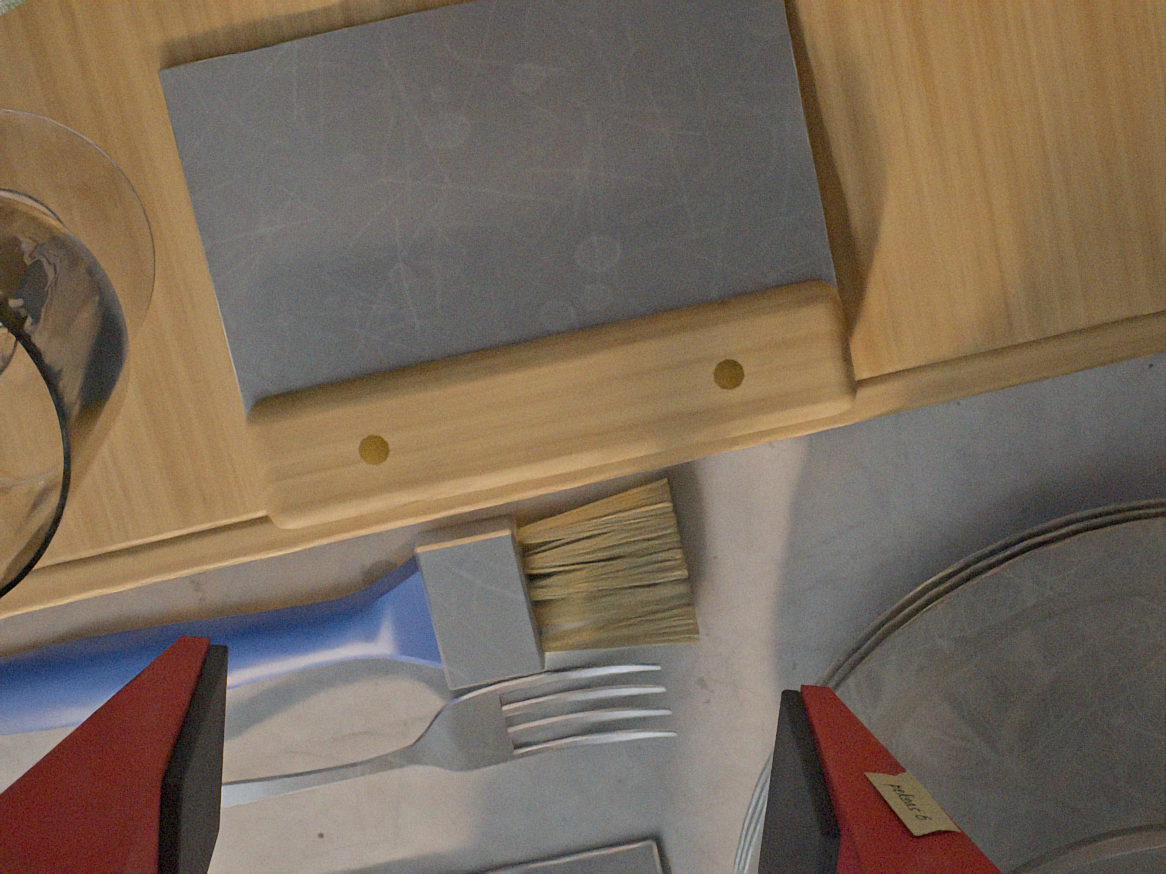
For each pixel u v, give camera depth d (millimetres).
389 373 540
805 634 600
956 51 530
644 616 588
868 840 195
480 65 526
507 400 536
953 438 584
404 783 612
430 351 542
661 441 539
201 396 553
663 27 524
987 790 600
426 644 587
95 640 591
